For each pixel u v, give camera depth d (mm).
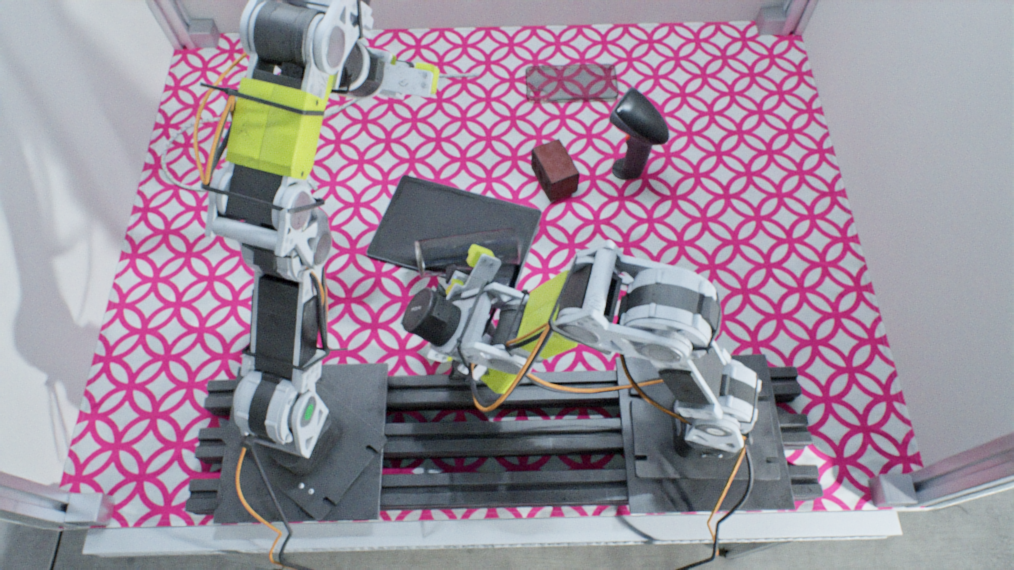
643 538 881
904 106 940
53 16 924
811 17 1218
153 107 1180
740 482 862
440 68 1232
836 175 1122
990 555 1670
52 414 904
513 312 756
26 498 809
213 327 1013
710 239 1071
